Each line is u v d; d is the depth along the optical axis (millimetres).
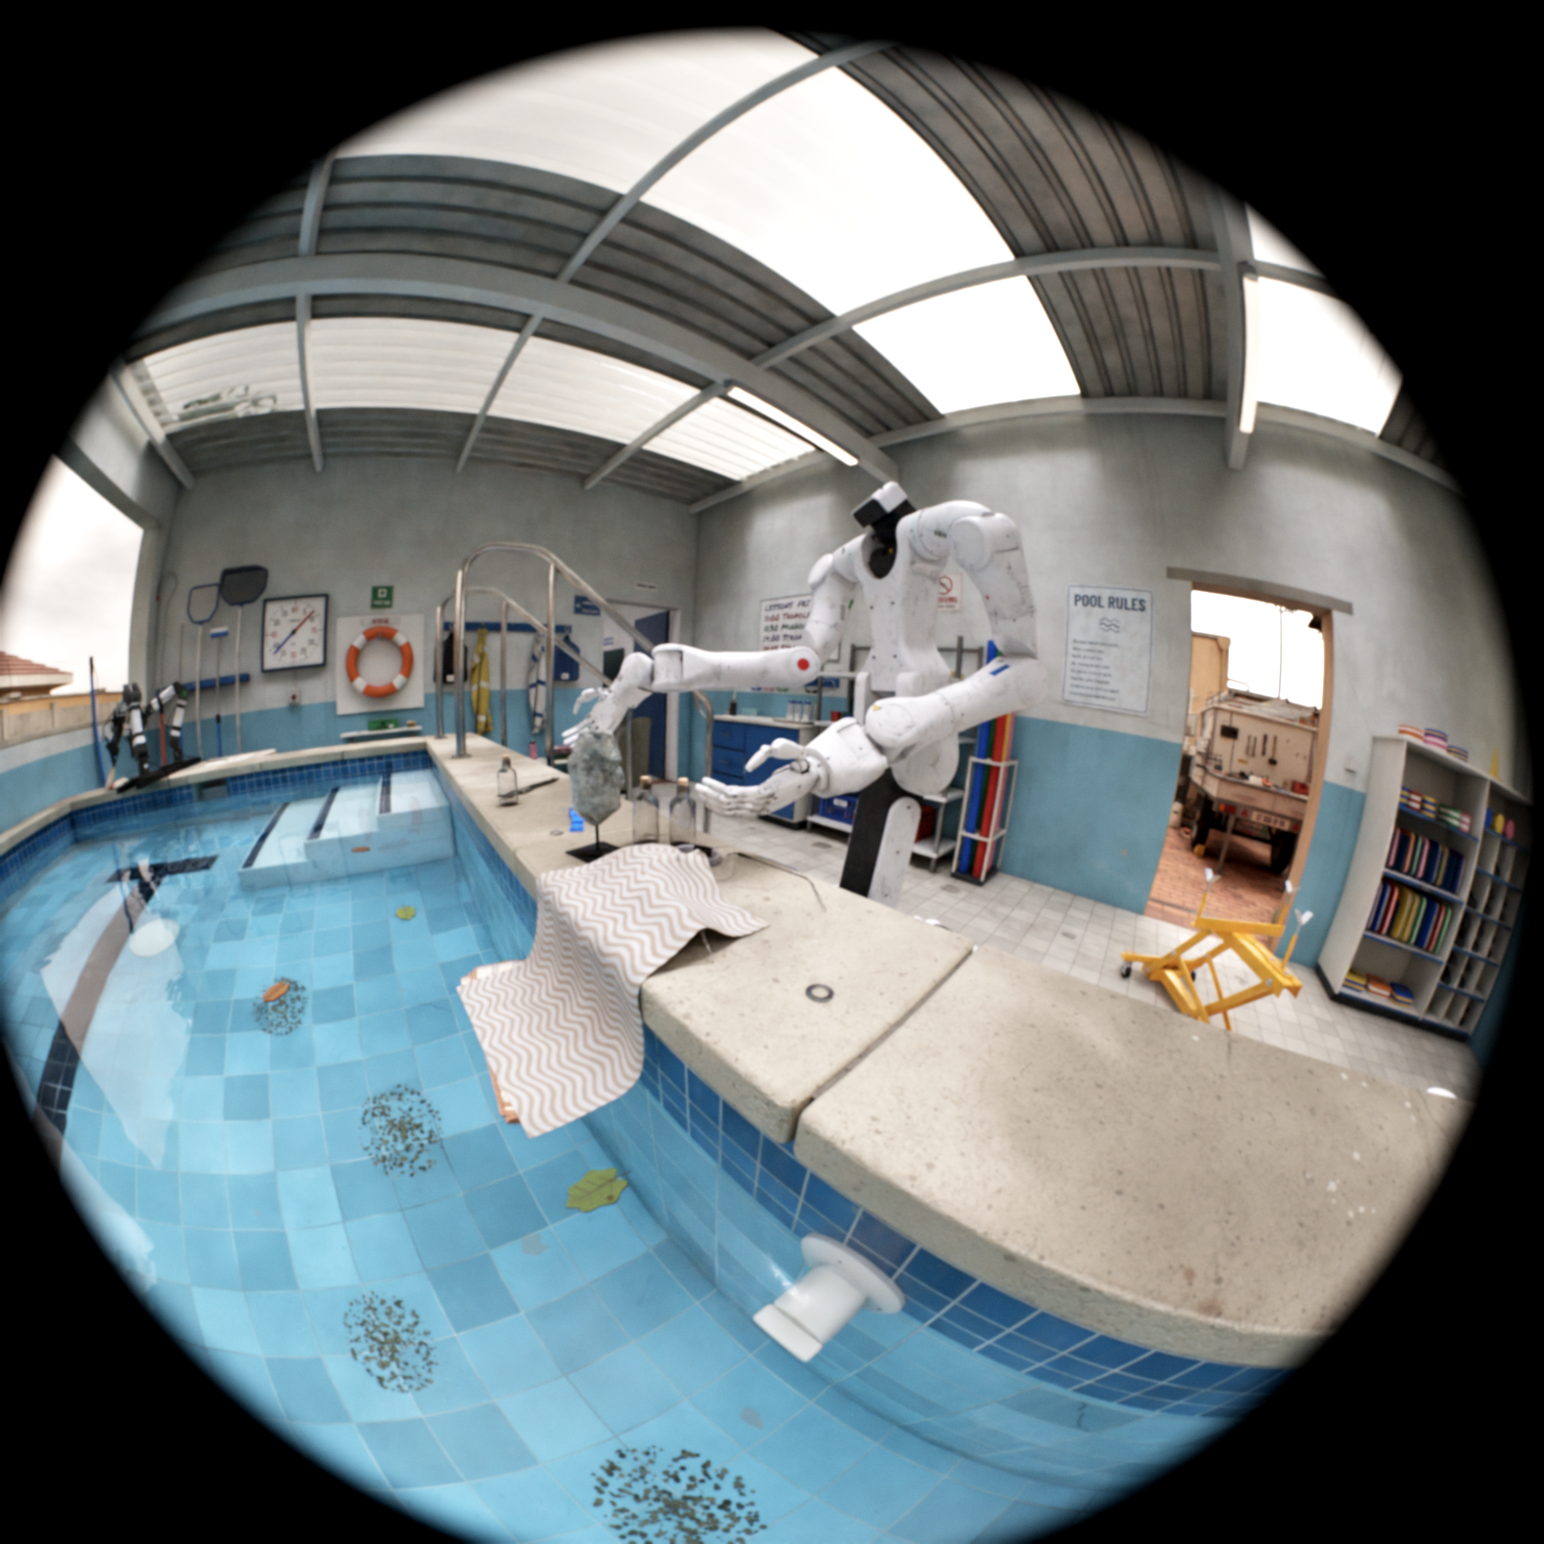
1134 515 1820
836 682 3746
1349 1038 683
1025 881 2782
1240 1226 78
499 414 2284
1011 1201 156
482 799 880
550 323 1435
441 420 2131
